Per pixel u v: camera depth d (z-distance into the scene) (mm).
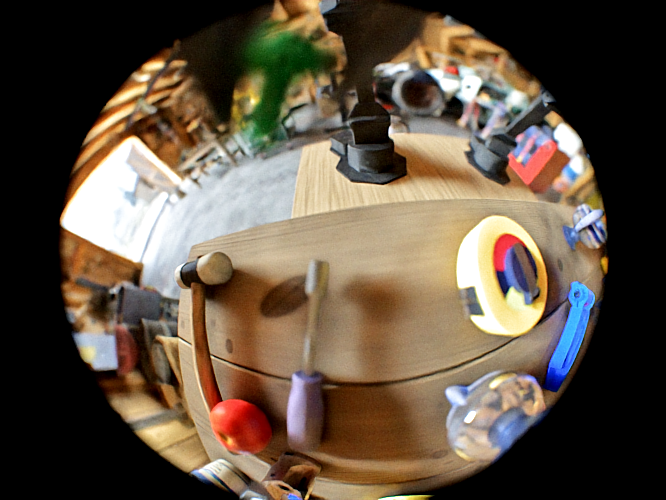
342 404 83
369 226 145
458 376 70
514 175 262
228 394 96
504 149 195
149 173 2662
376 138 289
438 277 111
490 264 77
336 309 121
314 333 101
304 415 64
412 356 91
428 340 93
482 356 72
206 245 196
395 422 64
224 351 121
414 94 1516
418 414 63
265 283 144
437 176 321
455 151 355
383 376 89
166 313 841
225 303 145
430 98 1452
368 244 138
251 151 2080
